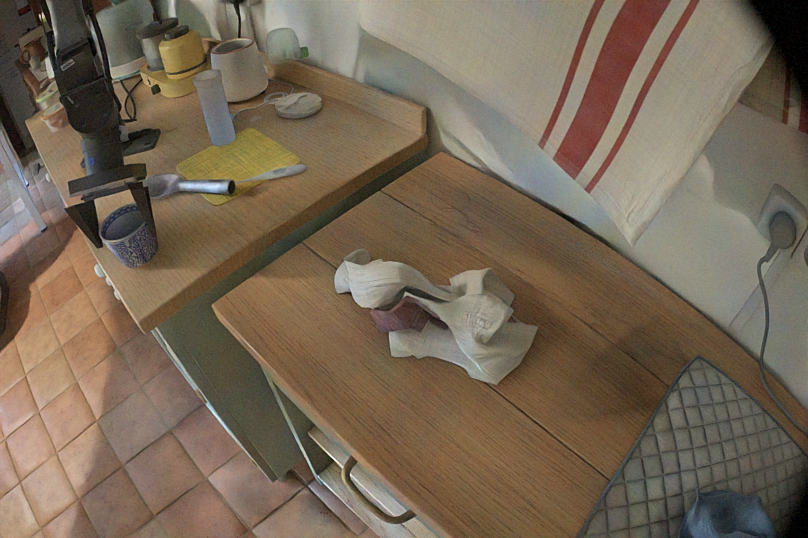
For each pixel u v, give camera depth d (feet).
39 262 6.723
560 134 0.869
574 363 1.683
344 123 2.762
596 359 1.680
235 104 3.093
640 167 0.768
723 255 1.540
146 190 1.969
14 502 4.097
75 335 5.677
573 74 0.743
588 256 2.023
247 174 2.490
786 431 1.238
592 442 1.468
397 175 2.677
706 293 1.723
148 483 4.333
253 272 2.301
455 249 2.111
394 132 2.653
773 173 1.111
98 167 1.730
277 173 2.424
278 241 2.301
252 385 2.868
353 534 3.932
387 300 1.765
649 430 1.437
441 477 1.471
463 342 1.719
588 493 1.350
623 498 1.289
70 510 4.097
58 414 4.890
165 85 3.234
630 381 1.595
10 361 5.453
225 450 4.555
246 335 1.907
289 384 1.750
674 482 1.272
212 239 2.194
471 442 1.539
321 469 3.958
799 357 1.303
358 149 2.562
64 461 4.487
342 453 3.132
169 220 2.324
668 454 1.349
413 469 1.500
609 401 1.558
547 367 1.688
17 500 4.119
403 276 1.754
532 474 1.432
